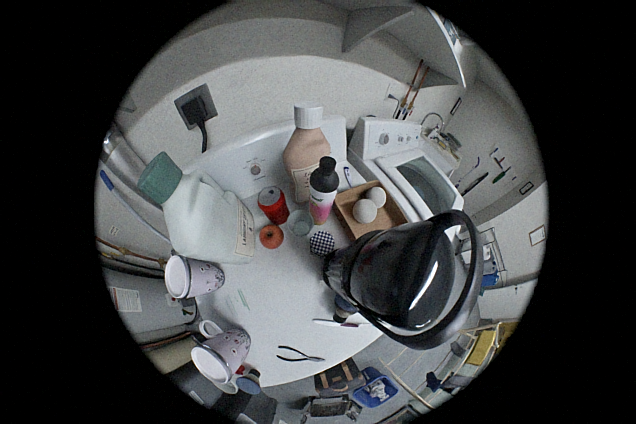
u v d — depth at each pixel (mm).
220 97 189
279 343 180
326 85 320
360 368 563
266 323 203
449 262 53
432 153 948
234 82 177
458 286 969
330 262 190
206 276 162
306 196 327
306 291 256
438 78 253
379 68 286
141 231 197
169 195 74
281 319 215
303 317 224
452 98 564
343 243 322
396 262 60
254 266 268
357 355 659
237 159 275
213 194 144
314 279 272
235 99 223
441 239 62
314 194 204
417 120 759
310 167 238
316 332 206
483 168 879
